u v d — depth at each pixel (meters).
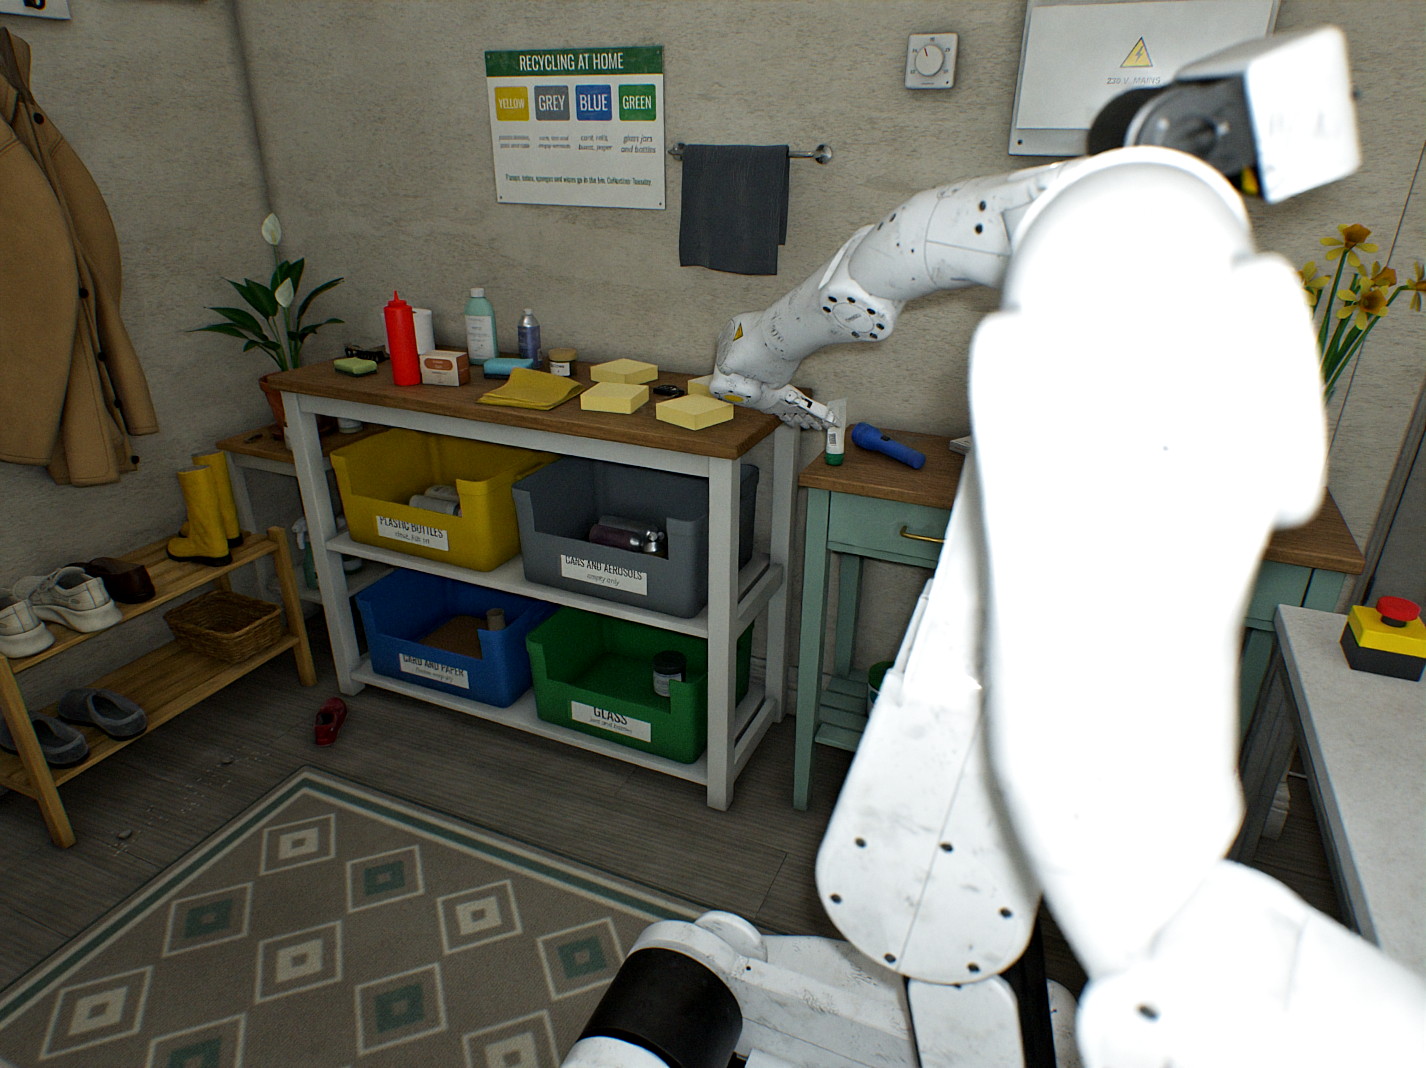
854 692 1.951
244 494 2.276
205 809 1.881
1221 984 0.345
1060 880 0.365
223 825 1.831
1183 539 0.299
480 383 1.885
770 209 1.685
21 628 1.644
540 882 1.698
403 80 1.988
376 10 1.949
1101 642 0.319
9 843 1.788
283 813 1.864
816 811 1.889
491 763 2.024
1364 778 0.873
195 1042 1.396
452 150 2.005
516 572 1.945
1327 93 0.419
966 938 0.634
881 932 0.663
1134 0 1.343
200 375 2.185
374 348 2.178
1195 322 0.289
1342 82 0.419
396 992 1.480
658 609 1.782
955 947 0.641
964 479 0.550
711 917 1.044
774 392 1.334
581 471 2.057
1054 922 1.627
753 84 1.689
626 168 1.850
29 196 1.629
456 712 2.200
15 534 1.864
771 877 1.721
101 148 1.886
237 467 2.243
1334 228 1.415
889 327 0.935
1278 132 0.428
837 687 1.968
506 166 1.961
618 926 1.606
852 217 1.708
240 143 2.174
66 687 2.018
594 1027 0.932
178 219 2.065
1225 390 0.281
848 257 0.939
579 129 1.860
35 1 1.710
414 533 1.979
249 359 2.302
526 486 1.872
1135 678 0.319
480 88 1.920
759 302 1.849
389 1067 1.361
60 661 1.995
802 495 1.979
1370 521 1.550
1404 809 0.834
